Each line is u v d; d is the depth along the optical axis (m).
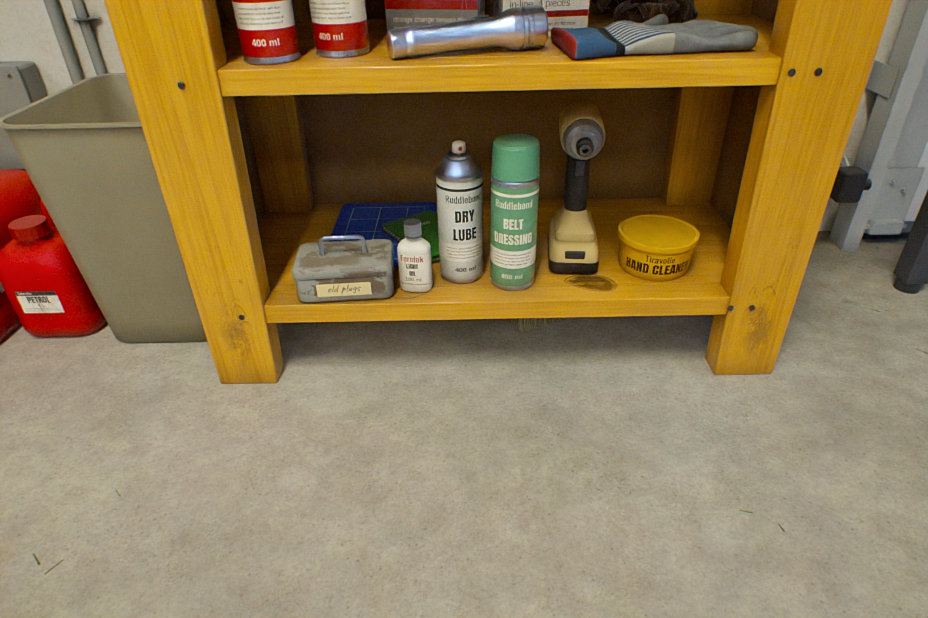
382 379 0.945
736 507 0.734
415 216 1.078
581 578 0.661
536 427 0.852
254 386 0.937
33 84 1.129
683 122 1.051
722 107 1.037
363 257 0.868
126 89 1.067
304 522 0.728
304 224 1.092
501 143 0.789
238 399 0.913
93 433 0.859
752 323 0.884
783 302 0.865
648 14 0.847
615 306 0.873
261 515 0.737
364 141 1.104
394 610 0.635
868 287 1.140
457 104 1.069
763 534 0.702
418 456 0.812
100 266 0.942
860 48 0.682
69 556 0.695
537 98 1.064
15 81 1.095
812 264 1.216
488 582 0.659
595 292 0.884
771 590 0.645
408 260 0.862
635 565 0.672
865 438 0.823
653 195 1.163
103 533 0.720
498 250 0.863
